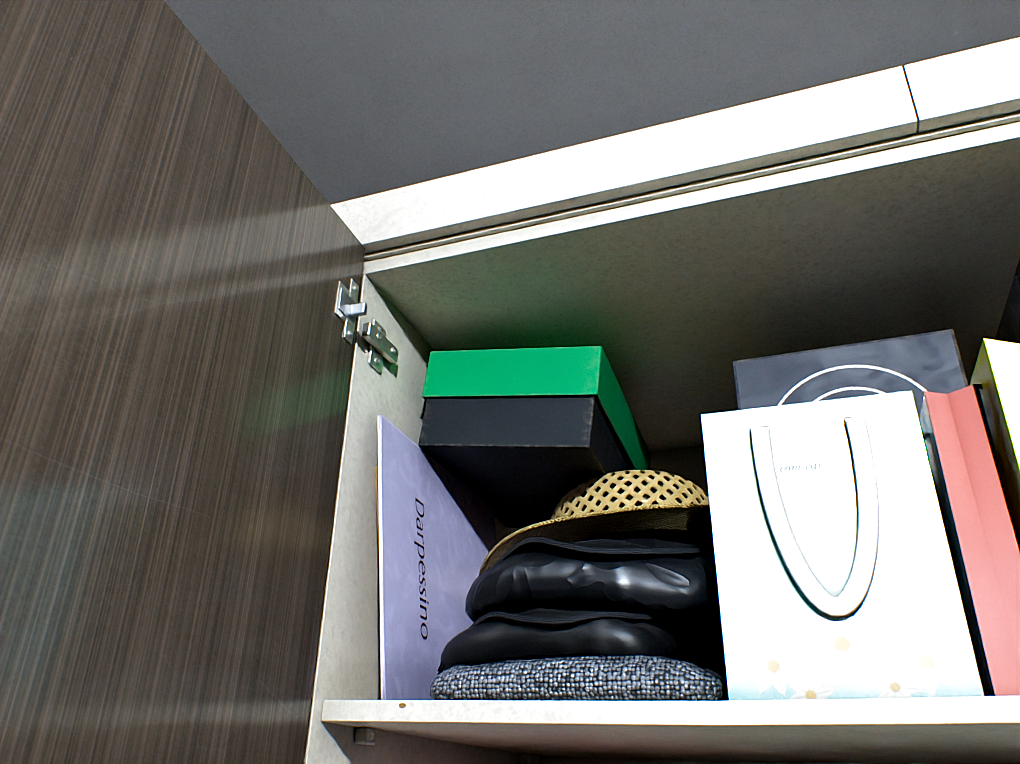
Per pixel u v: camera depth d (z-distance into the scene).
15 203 0.409
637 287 0.809
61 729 0.395
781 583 0.567
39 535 0.397
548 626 0.625
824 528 0.575
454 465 0.863
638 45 1.133
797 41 1.122
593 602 0.646
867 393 0.758
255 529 0.562
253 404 0.579
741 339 0.896
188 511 0.501
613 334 0.892
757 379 0.801
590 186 0.718
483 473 0.874
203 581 0.505
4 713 0.368
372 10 1.091
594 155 0.732
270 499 0.584
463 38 1.128
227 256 0.573
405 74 1.186
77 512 0.421
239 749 0.517
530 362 0.818
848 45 1.127
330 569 0.665
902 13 1.080
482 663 0.659
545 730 0.623
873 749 0.712
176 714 0.469
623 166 0.715
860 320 0.857
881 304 0.829
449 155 1.334
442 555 0.810
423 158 1.342
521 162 0.760
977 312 0.839
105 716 0.421
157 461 0.481
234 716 0.516
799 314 0.848
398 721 0.600
